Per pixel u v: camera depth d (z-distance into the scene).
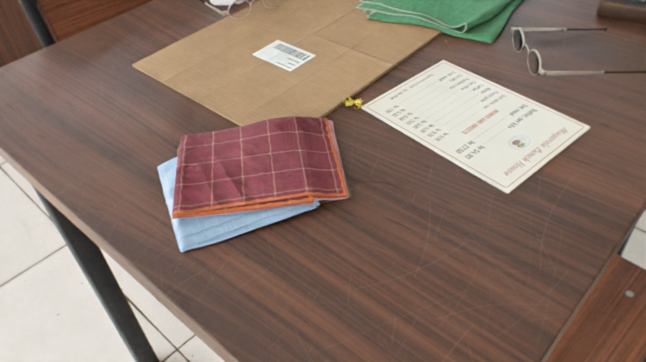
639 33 0.746
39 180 0.605
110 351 1.297
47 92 0.740
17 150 0.648
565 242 0.490
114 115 0.688
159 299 0.501
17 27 1.995
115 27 0.870
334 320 0.448
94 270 0.996
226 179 0.558
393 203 0.541
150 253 0.515
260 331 0.445
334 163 0.579
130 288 1.431
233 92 0.700
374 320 0.445
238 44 0.792
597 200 0.525
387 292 0.464
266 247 0.510
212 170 0.570
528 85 0.674
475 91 0.669
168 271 0.497
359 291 0.467
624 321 0.758
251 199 0.534
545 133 0.601
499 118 0.626
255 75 0.726
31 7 0.864
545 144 0.587
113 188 0.586
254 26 0.830
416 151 0.597
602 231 0.497
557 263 0.474
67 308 1.398
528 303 0.447
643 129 0.598
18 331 1.357
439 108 0.648
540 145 0.587
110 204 0.568
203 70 0.745
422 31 0.783
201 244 0.514
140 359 1.198
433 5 0.824
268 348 0.433
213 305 0.467
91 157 0.628
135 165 0.612
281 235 0.520
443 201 0.538
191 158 0.586
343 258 0.495
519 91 0.666
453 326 0.436
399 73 0.714
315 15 0.843
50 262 1.516
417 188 0.554
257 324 0.450
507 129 0.611
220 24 0.842
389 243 0.504
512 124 0.617
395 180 0.565
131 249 0.520
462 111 0.641
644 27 0.757
